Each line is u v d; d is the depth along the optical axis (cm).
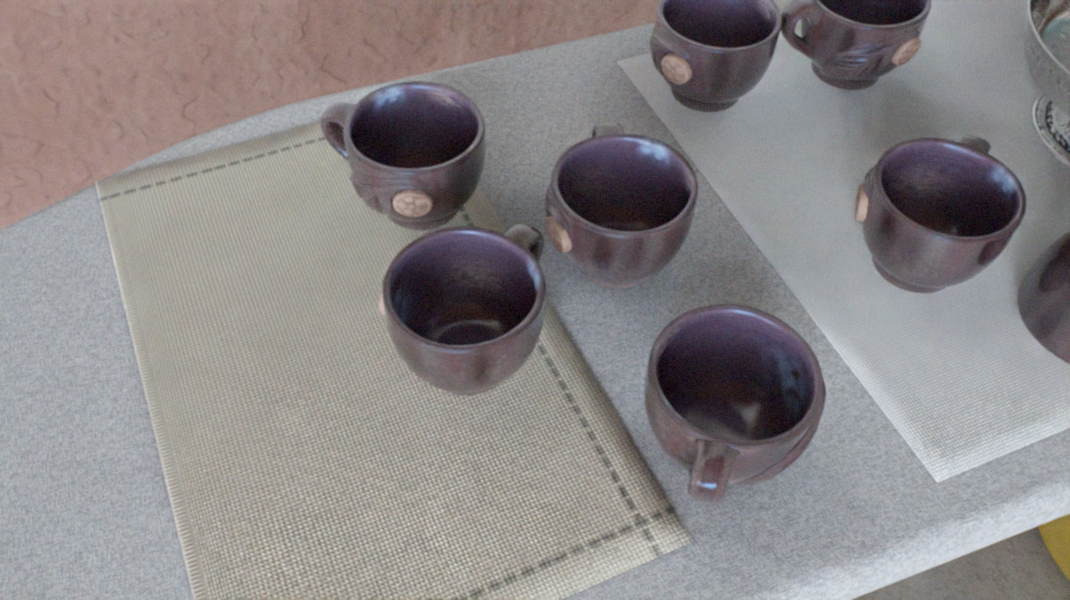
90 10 69.5
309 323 43.3
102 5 69.6
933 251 40.7
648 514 37.4
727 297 44.6
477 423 40.0
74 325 43.2
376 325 43.3
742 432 38.9
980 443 39.6
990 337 43.2
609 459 39.0
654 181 45.3
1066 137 50.9
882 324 43.6
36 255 45.9
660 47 50.1
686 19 53.6
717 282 45.2
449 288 42.1
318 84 81.3
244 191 48.7
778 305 44.3
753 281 45.3
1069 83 45.5
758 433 38.8
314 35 77.7
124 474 38.4
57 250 46.1
